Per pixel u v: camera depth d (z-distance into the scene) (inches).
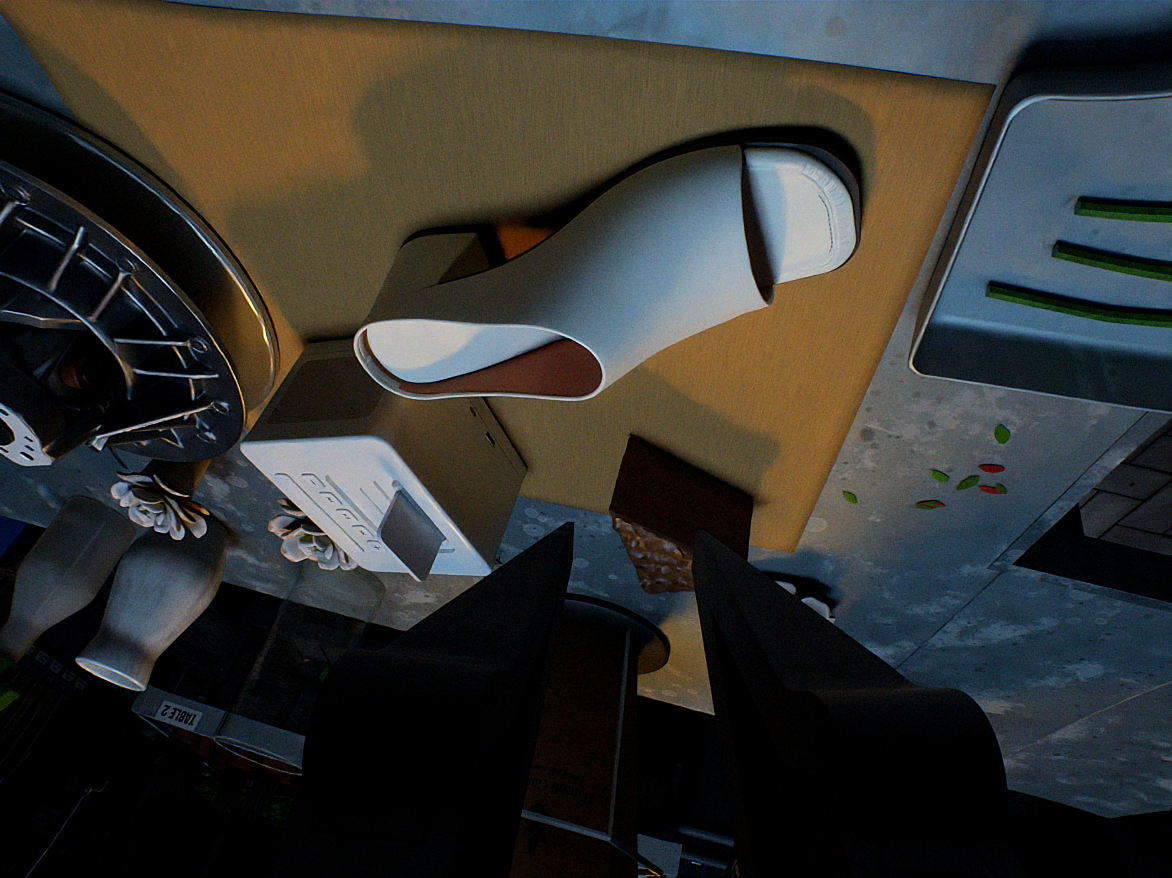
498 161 14.16
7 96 15.69
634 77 12.26
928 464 17.71
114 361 18.83
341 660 3.54
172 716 101.88
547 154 13.78
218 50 13.65
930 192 12.49
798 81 11.63
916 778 3.17
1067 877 119.96
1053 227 12.25
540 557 5.37
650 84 12.29
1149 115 10.68
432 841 3.07
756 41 11.33
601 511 22.98
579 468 21.44
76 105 15.55
